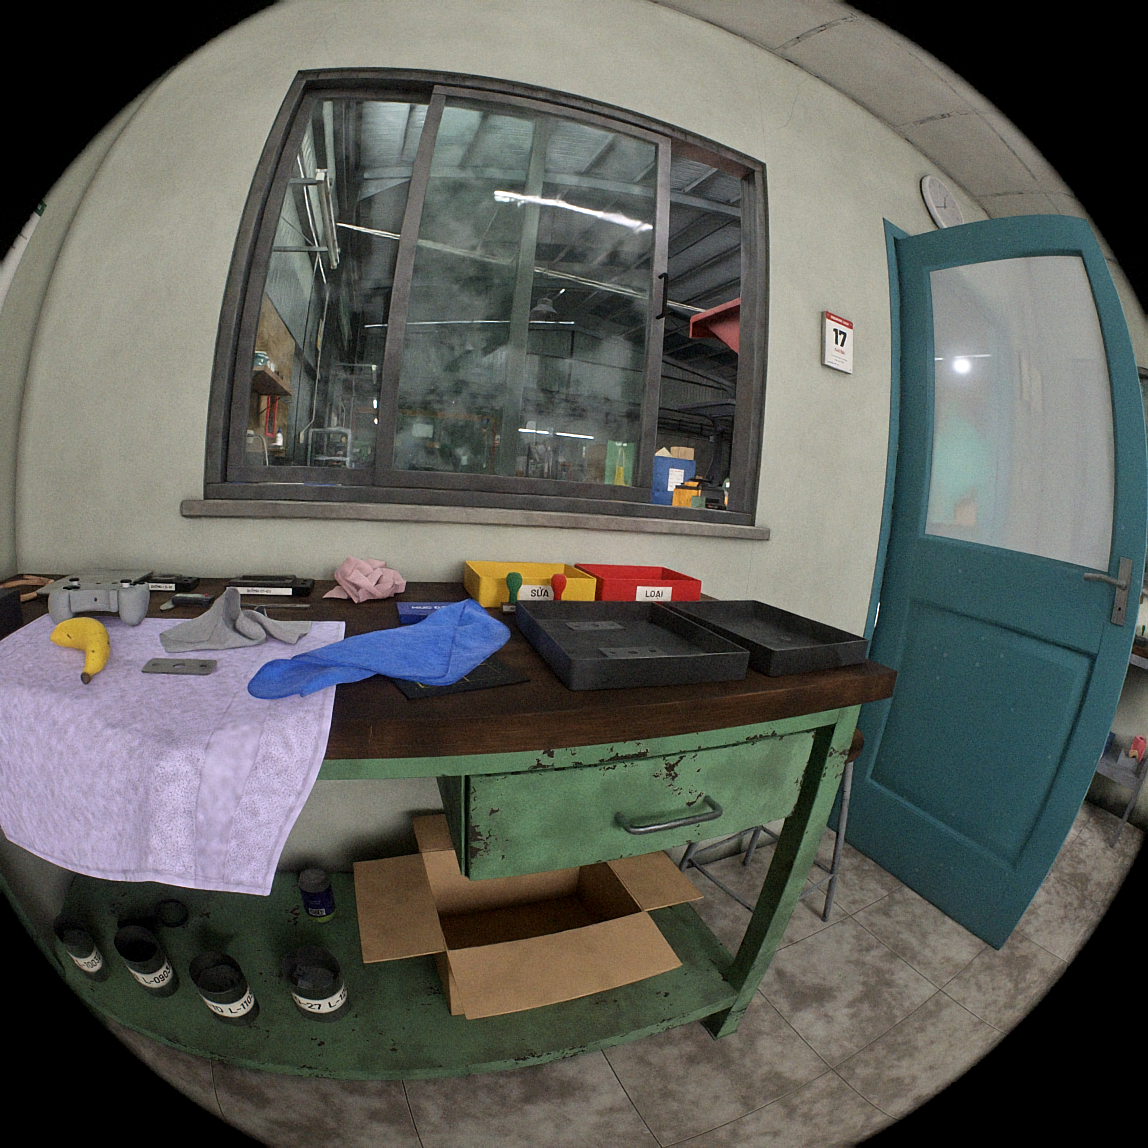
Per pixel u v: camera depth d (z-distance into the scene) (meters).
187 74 0.534
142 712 0.352
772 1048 0.749
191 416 0.813
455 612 0.738
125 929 0.562
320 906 0.857
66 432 0.714
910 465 1.356
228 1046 0.487
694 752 0.591
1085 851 1.058
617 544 1.140
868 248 1.235
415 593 0.913
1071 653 0.858
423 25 0.733
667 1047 0.789
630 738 0.518
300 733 0.391
